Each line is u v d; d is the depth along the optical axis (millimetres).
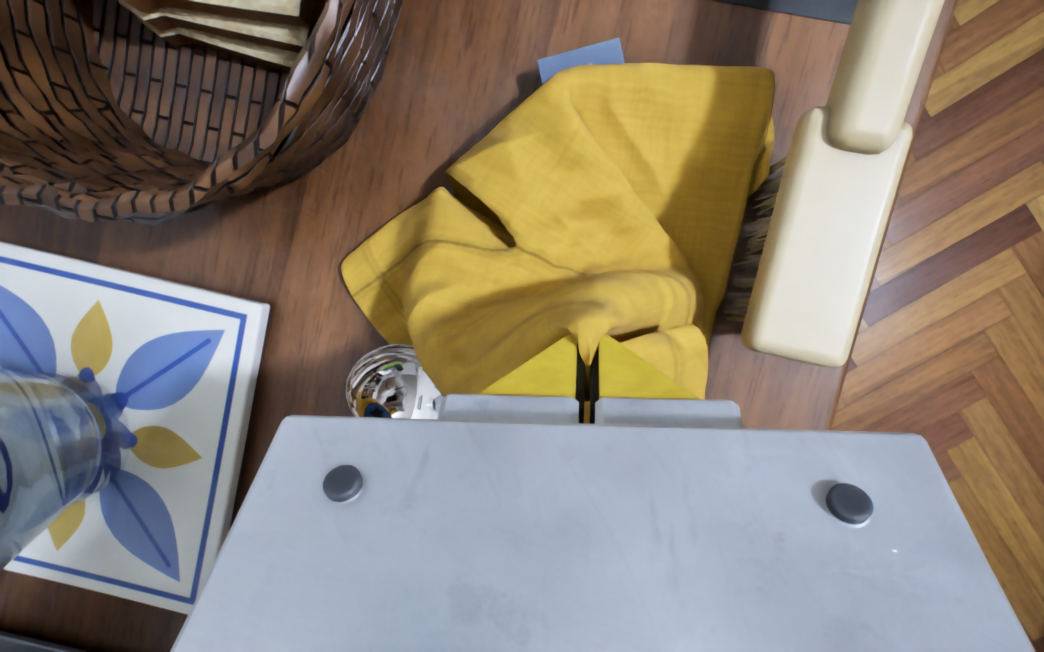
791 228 194
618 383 128
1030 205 1022
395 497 89
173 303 268
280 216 273
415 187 266
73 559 284
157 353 271
